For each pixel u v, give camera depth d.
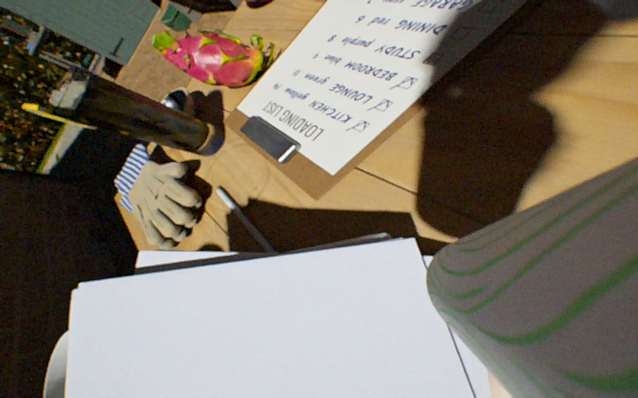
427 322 0.117
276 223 0.230
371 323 0.119
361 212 0.186
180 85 2.307
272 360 0.118
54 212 2.323
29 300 1.484
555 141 0.134
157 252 0.152
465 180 0.153
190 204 0.275
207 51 0.259
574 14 0.145
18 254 1.740
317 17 0.268
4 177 2.479
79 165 3.591
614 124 0.123
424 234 0.158
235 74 0.282
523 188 0.137
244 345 0.121
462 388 0.107
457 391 0.107
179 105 0.394
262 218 0.241
